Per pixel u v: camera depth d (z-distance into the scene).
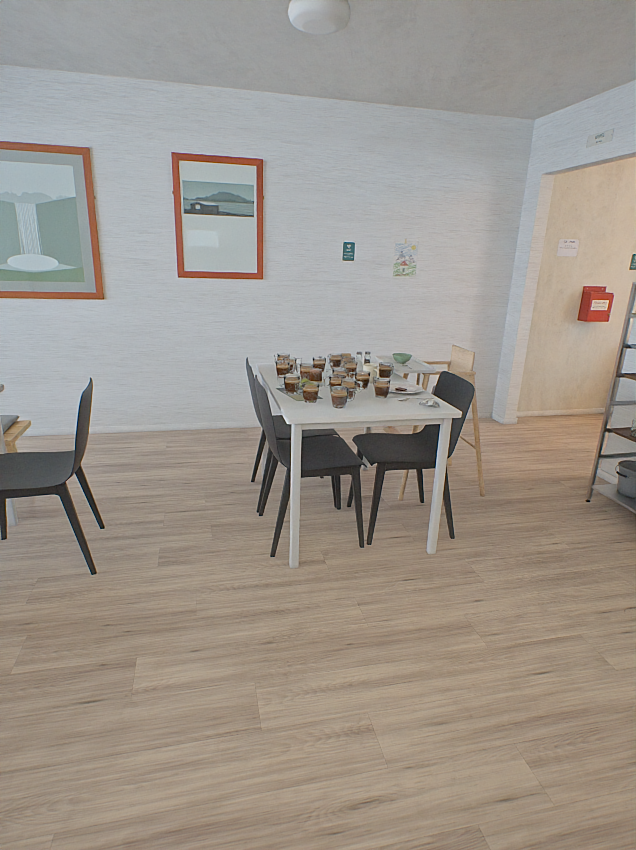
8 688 1.697
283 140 3.758
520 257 4.363
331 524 2.818
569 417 4.980
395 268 4.236
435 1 2.303
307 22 2.343
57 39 2.851
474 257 4.358
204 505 2.986
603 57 2.853
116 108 3.473
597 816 1.360
